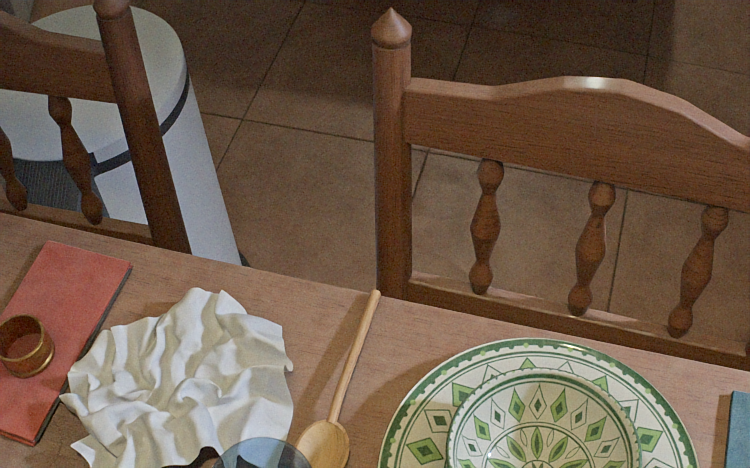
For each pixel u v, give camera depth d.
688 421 0.715
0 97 1.184
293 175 1.877
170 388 0.755
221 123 1.975
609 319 0.918
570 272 1.704
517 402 0.692
